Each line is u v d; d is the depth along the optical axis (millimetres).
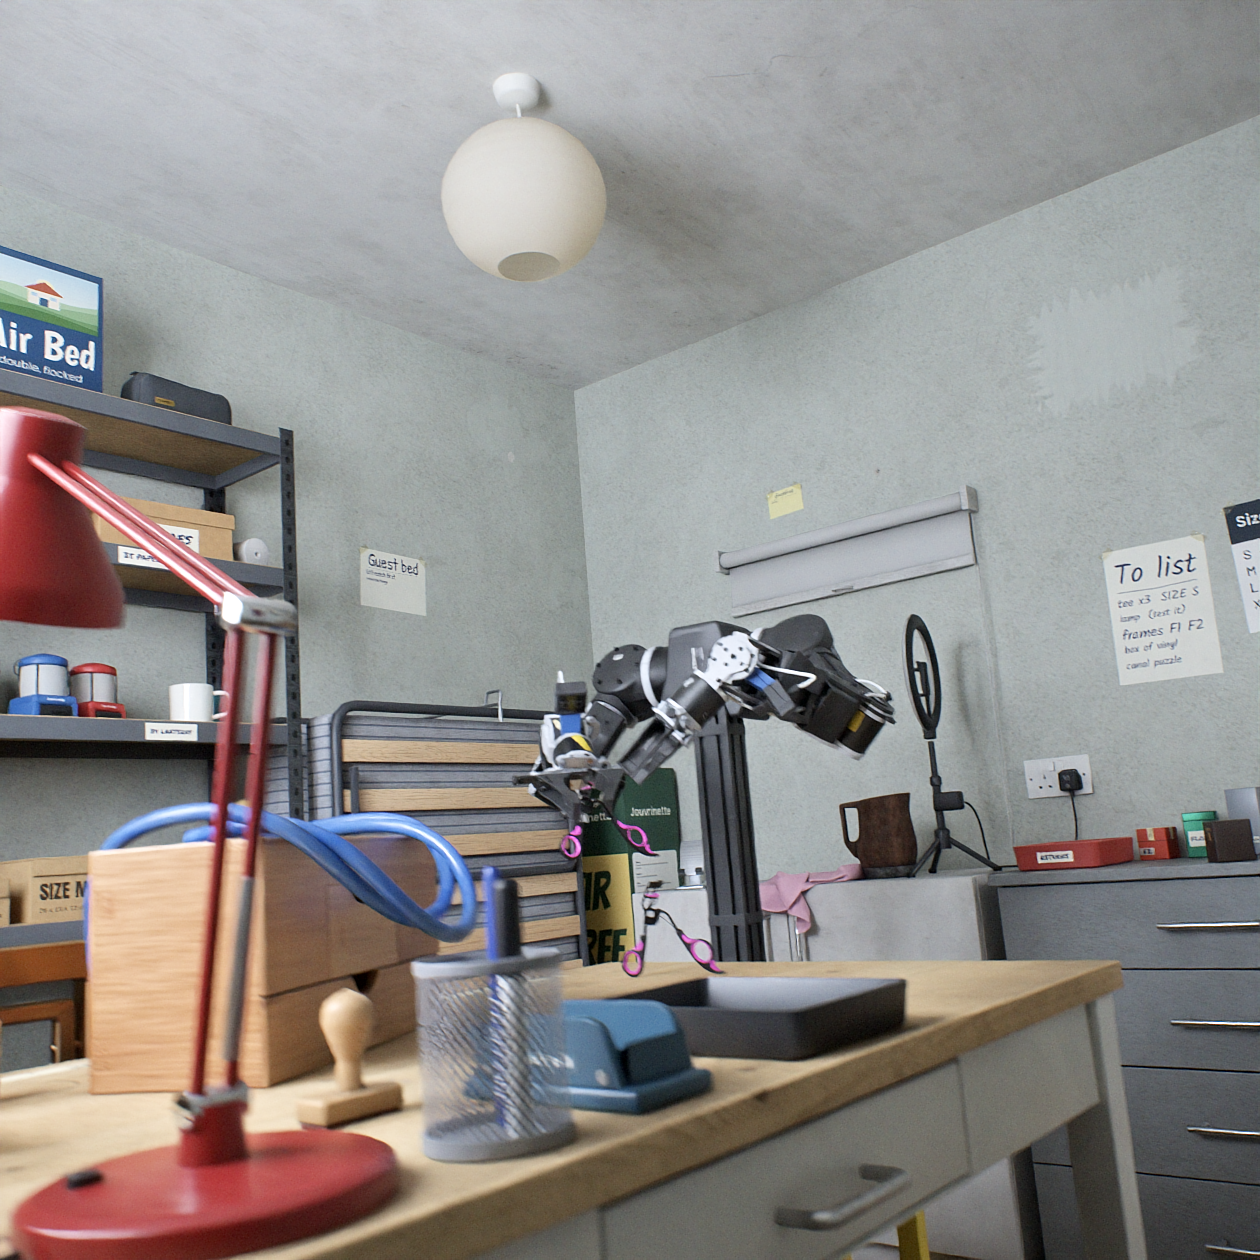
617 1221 649
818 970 1368
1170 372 2627
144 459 2546
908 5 2133
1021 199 2829
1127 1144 1204
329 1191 517
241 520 2757
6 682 2291
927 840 2888
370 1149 576
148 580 2433
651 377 3580
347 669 2914
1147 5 2183
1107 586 2670
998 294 2900
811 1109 772
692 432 3462
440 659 3151
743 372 3365
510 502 3465
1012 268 2883
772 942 2665
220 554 2378
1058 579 2743
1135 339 2682
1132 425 2669
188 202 2571
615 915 3133
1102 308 2735
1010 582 2815
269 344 2905
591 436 3714
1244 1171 2045
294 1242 498
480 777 2743
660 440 3535
